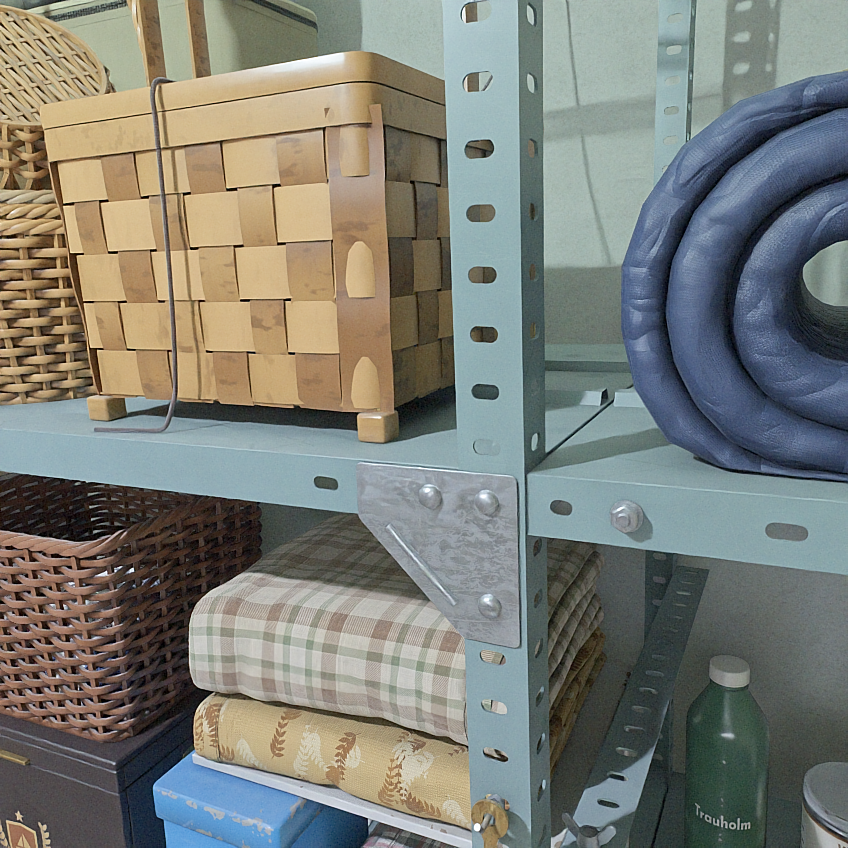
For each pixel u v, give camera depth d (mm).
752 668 1158
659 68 902
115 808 721
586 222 1123
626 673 805
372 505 480
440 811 587
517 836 487
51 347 721
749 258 397
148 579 741
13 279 702
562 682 646
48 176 1036
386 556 742
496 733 478
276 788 667
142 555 722
